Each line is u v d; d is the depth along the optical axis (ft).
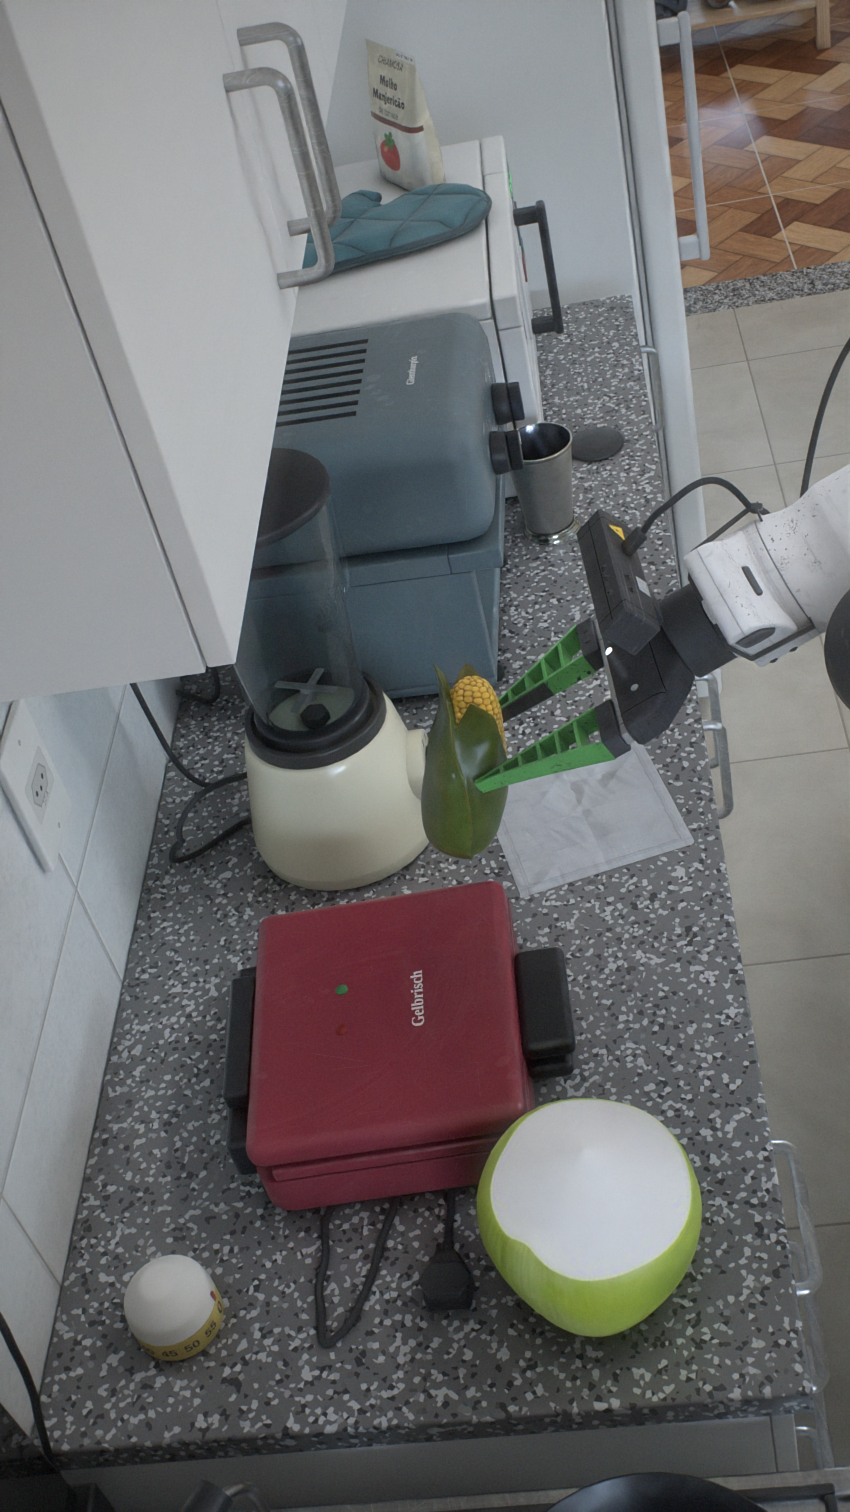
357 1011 4.156
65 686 2.711
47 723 4.511
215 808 5.305
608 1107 3.689
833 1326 6.644
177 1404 3.777
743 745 9.283
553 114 7.144
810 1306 4.544
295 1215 4.097
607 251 7.558
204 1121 4.370
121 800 5.034
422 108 6.305
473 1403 3.644
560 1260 3.449
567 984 4.190
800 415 11.713
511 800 5.065
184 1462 3.786
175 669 2.684
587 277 7.644
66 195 2.159
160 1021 4.665
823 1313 6.693
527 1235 3.487
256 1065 4.093
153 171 2.582
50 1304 4.015
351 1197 4.033
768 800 8.923
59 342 2.295
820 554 3.425
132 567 2.549
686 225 14.314
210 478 2.678
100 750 4.907
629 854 4.800
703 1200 3.912
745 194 14.550
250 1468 3.802
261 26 3.378
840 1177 7.139
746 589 3.379
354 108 7.137
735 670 9.778
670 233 7.499
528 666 5.544
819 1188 7.119
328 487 4.269
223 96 3.172
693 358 12.593
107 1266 4.090
